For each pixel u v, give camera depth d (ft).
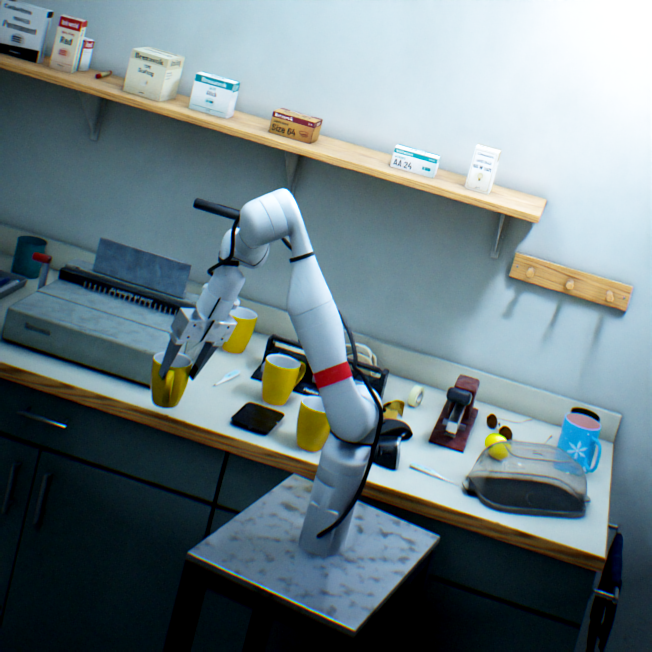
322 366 8.169
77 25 11.545
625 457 11.556
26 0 12.132
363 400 8.161
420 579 8.873
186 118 11.133
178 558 10.055
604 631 10.116
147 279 11.088
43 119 12.203
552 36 11.354
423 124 11.608
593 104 11.344
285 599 7.703
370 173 10.906
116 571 10.150
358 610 7.767
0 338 10.372
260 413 10.107
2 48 11.684
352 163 10.924
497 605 9.663
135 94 11.385
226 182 11.957
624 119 11.311
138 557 10.110
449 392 10.275
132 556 10.117
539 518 9.647
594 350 11.522
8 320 10.269
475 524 9.429
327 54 11.700
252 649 9.338
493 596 9.734
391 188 11.705
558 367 11.588
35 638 10.314
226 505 9.953
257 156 11.887
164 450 10.000
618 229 11.399
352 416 8.126
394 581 8.200
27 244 11.755
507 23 11.410
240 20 11.808
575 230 11.462
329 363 8.159
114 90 11.347
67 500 10.169
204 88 11.357
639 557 11.609
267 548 8.203
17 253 11.802
